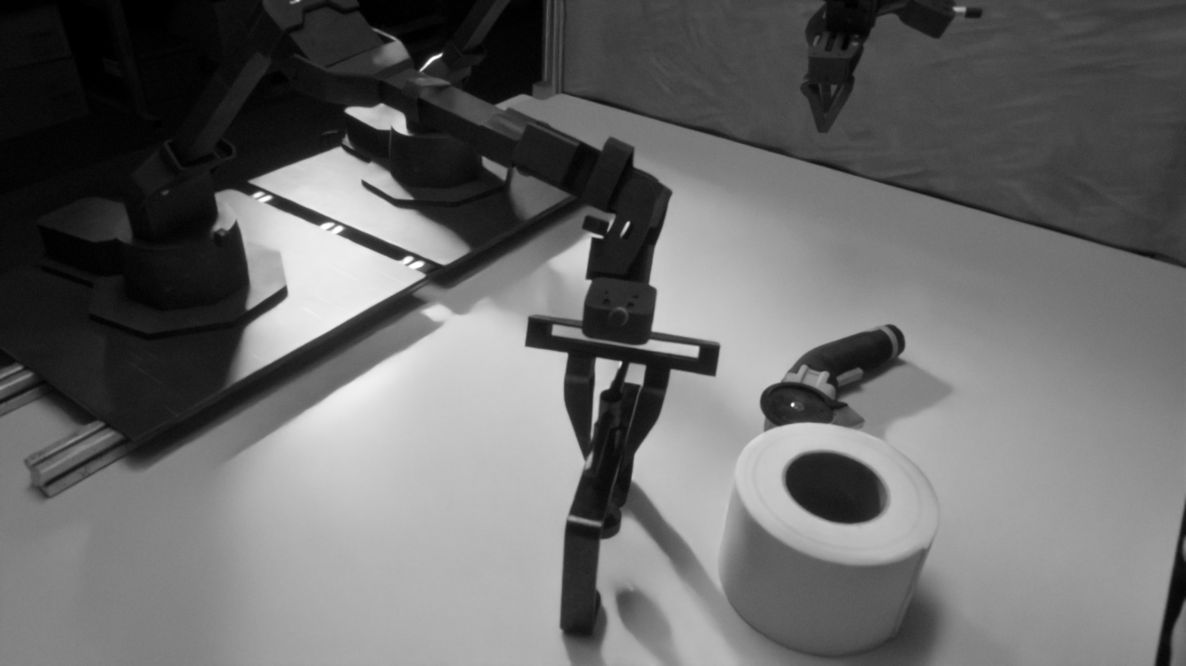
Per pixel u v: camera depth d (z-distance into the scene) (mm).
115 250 984
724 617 694
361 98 714
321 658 649
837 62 870
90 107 3692
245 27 747
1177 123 1146
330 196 1211
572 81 1690
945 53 1279
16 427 847
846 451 704
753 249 1207
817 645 660
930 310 1092
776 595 651
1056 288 1150
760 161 1467
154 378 860
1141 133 1178
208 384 855
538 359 973
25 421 855
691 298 1094
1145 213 1217
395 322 1023
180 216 938
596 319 581
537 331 681
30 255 2655
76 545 729
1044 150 1256
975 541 772
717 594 713
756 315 1067
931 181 1377
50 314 945
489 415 890
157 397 836
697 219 1277
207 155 904
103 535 739
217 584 701
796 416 840
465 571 722
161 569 712
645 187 656
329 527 756
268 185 1232
